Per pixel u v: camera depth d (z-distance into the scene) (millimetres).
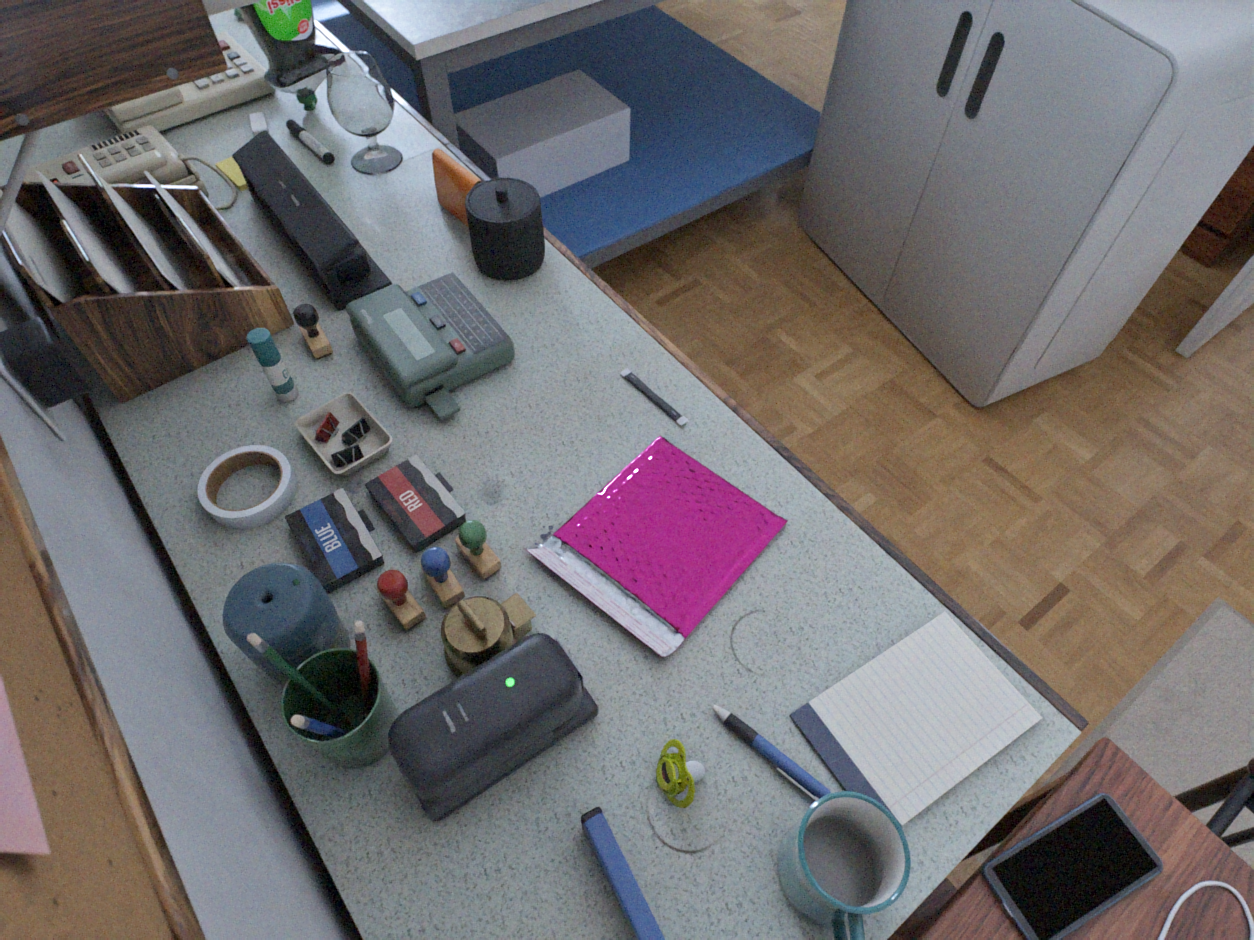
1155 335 2130
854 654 780
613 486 883
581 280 1088
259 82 1311
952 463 1867
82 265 973
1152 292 2230
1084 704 1535
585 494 883
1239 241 2325
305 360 991
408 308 966
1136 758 1471
